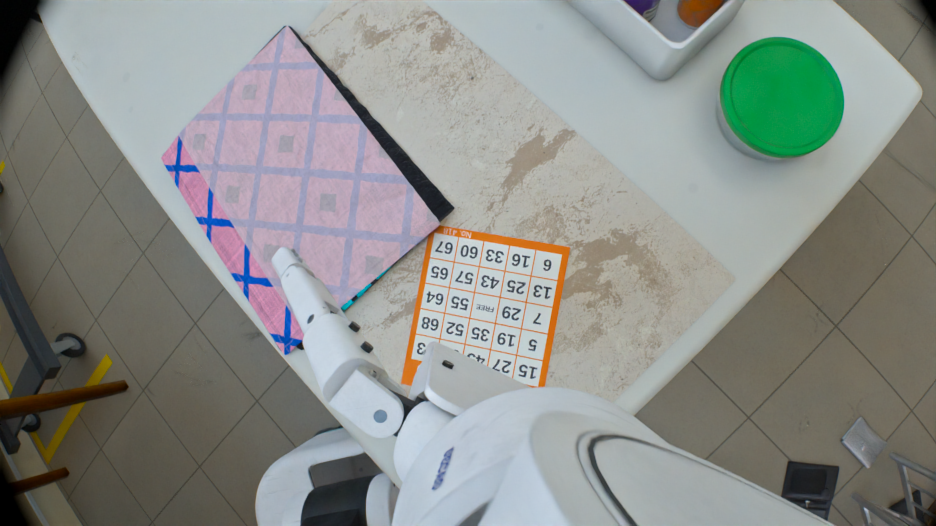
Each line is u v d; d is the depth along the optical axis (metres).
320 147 0.406
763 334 1.024
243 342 1.246
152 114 0.457
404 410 0.133
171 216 0.449
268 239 0.411
